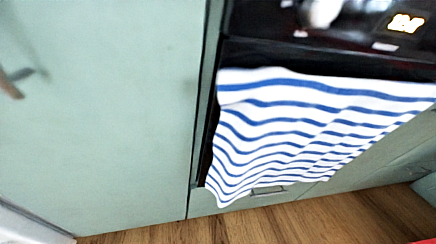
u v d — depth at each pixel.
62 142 0.284
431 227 1.005
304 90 0.215
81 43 0.186
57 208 0.446
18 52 0.180
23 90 0.210
